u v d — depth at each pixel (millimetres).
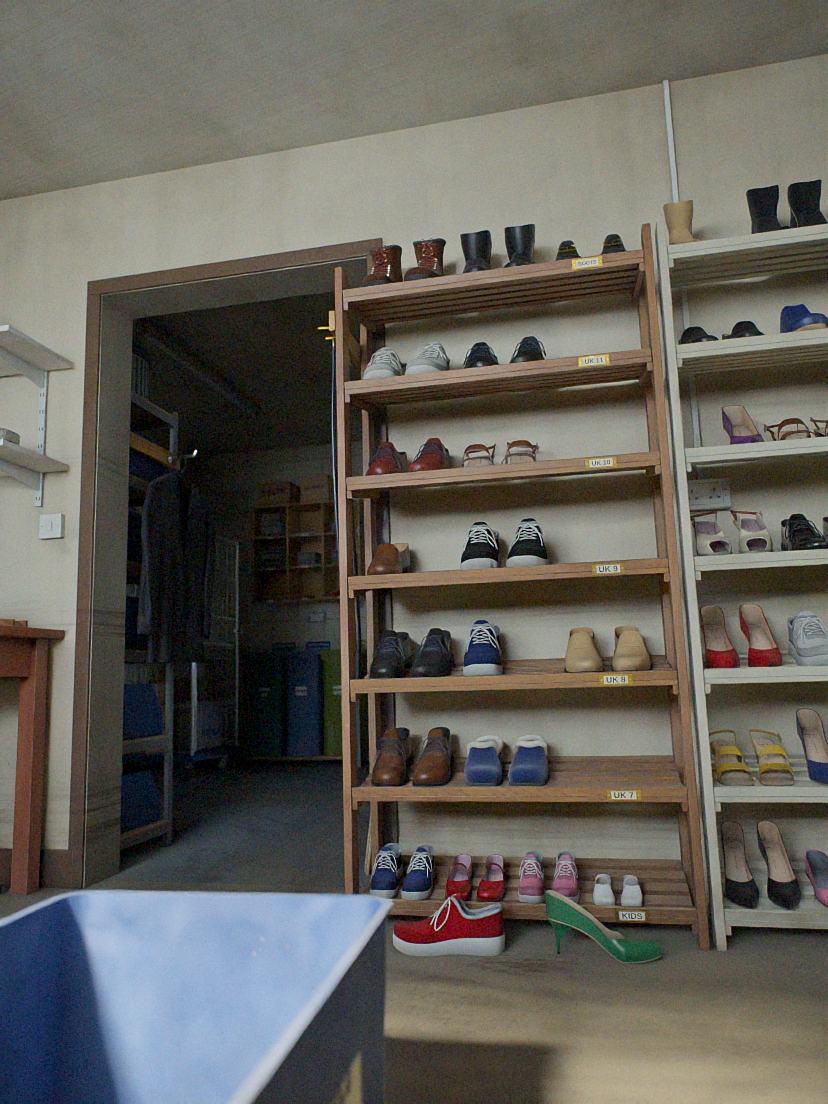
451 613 2477
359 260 2733
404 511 2557
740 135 2497
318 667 6093
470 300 2392
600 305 2515
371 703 2379
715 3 2273
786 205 2435
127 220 2948
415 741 2444
